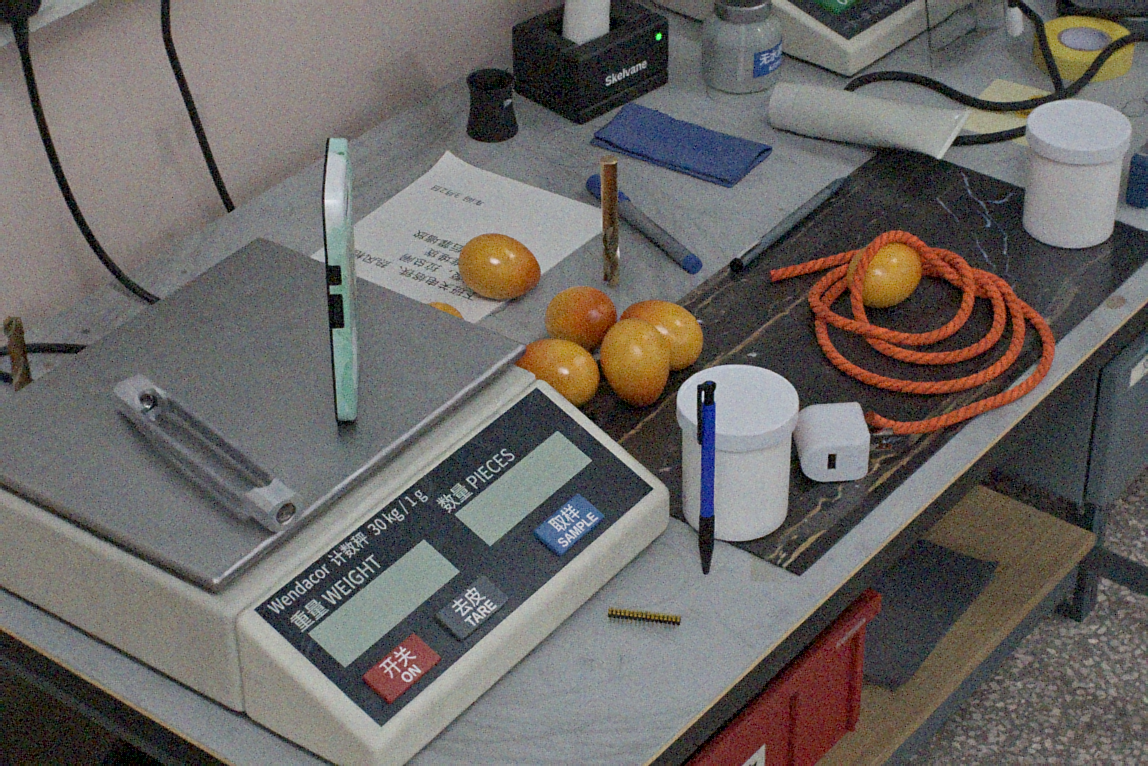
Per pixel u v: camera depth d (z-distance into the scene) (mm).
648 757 1382
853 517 1549
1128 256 1791
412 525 1431
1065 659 2610
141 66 1824
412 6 2052
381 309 1565
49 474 1429
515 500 1467
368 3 2005
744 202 1864
